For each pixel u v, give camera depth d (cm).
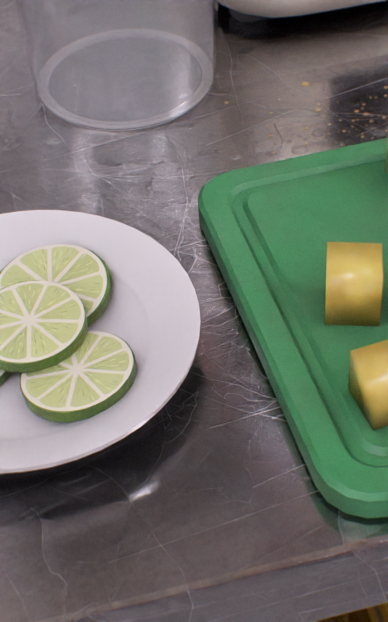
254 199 53.9
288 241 51.7
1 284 50.8
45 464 43.0
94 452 43.5
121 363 46.8
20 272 51.1
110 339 48.0
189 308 48.5
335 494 42.7
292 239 51.8
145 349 48.0
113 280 51.0
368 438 43.8
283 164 55.6
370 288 46.6
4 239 52.5
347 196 53.7
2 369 47.4
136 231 51.8
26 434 45.5
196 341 46.9
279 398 46.5
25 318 48.5
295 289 49.6
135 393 46.0
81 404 45.4
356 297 46.9
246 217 53.3
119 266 51.2
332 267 46.9
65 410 45.3
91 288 50.0
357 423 44.4
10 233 52.7
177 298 49.1
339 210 53.0
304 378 46.1
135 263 51.0
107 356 47.2
